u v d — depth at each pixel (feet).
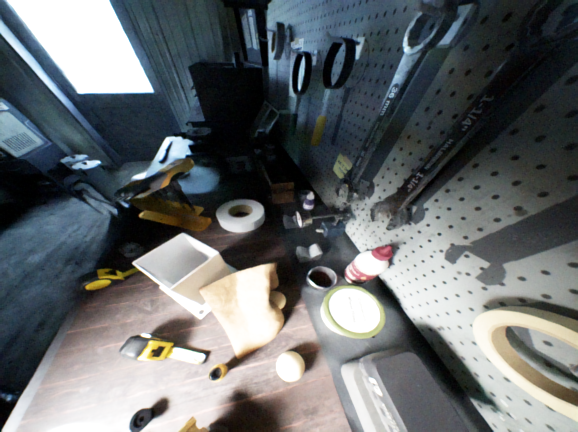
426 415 0.749
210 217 2.201
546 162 0.601
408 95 1.000
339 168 1.832
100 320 1.336
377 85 1.184
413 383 0.822
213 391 1.068
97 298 1.454
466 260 0.894
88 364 1.147
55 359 1.162
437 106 0.875
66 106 6.354
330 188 2.122
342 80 1.300
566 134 0.554
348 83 1.448
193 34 5.551
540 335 0.700
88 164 4.254
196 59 6.042
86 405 1.015
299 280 1.611
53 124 6.727
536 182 0.630
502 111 0.673
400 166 1.145
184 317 1.363
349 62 1.202
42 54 5.607
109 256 1.753
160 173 1.377
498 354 0.677
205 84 3.795
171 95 6.712
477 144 0.761
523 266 0.705
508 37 0.623
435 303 1.109
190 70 3.567
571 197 0.569
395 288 1.420
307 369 1.152
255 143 2.735
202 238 1.948
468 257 0.882
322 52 1.704
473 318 0.918
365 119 1.351
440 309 1.085
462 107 0.784
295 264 1.734
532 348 0.729
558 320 0.560
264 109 3.724
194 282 1.135
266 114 3.586
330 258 1.794
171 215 2.067
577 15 0.499
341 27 1.392
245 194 2.561
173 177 1.460
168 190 1.641
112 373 1.118
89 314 1.365
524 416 0.801
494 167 0.726
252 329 1.290
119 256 1.755
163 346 1.126
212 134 3.580
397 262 1.342
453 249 0.942
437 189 0.956
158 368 1.140
